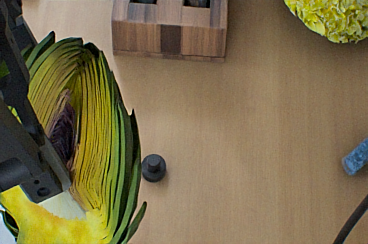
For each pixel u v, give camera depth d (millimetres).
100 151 424
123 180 421
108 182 425
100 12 767
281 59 747
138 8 719
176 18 714
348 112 722
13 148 357
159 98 724
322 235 666
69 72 425
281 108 722
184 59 742
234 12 771
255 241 662
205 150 700
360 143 707
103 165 424
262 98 726
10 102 383
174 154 698
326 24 727
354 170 683
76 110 431
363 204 559
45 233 446
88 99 423
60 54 426
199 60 742
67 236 440
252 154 700
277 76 738
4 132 346
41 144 394
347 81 737
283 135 709
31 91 437
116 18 712
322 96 729
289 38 758
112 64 740
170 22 712
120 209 425
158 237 662
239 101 724
